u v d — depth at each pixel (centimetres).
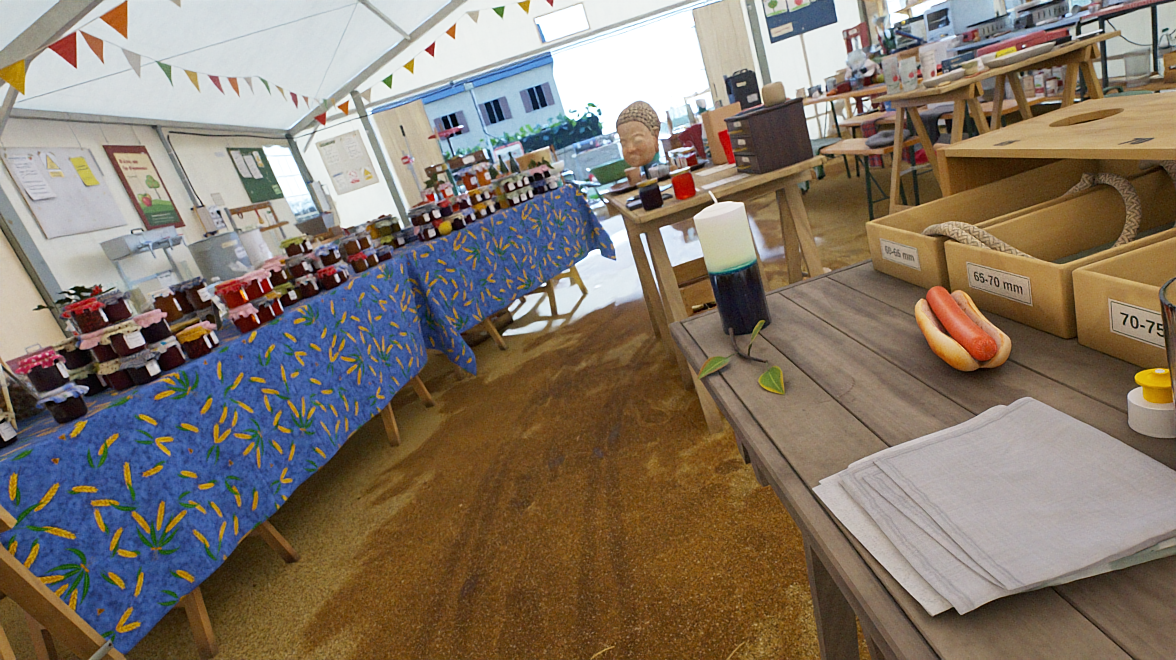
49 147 426.5
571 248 418.2
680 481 185.1
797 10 848.3
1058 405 42.1
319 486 264.8
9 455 135.5
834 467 43.2
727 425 207.7
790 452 46.5
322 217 717.9
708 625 131.4
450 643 150.2
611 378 278.4
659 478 190.1
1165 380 35.9
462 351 318.1
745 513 162.1
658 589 145.8
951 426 43.5
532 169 412.4
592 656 133.1
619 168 904.0
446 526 202.0
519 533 185.3
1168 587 27.7
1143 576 28.6
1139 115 61.4
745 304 70.1
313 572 200.4
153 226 506.3
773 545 147.9
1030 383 45.4
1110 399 41.0
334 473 273.3
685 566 150.3
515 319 436.9
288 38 580.3
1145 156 50.5
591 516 182.2
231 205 639.2
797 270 223.8
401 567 187.6
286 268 248.2
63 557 137.7
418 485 236.5
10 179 390.4
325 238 674.3
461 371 343.0
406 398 342.9
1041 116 76.3
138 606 150.4
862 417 48.0
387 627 163.1
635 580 151.1
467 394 318.0
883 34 753.9
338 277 258.5
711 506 169.2
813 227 423.2
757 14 841.8
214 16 464.7
